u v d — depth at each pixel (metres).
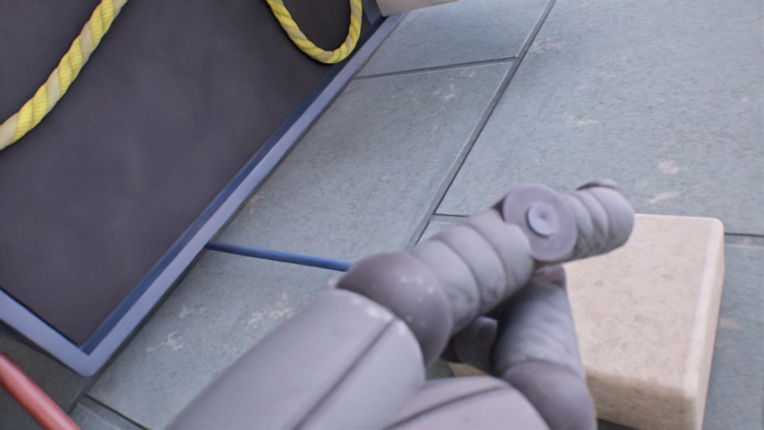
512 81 0.508
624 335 0.231
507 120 0.465
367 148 0.529
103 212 0.371
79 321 0.363
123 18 0.374
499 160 0.429
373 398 0.062
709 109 0.374
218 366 0.390
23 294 0.335
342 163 0.528
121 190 0.380
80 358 0.353
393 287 0.074
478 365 0.124
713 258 0.242
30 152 0.333
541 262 0.087
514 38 0.570
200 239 0.420
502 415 0.065
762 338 0.251
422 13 0.733
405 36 0.699
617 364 0.223
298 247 0.456
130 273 0.389
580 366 0.081
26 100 0.330
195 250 0.417
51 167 0.343
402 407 0.065
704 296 0.230
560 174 0.388
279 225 0.493
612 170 0.370
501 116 0.473
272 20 0.480
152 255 0.402
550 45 0.528
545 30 0.555
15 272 0.330
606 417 0.245
